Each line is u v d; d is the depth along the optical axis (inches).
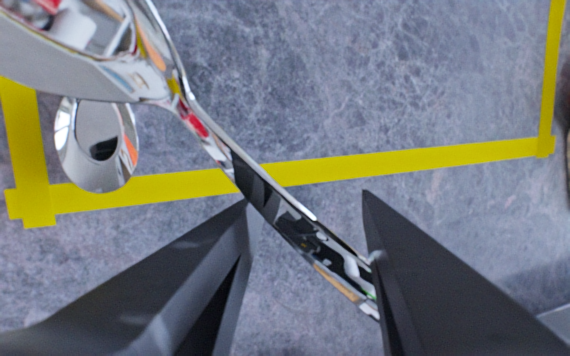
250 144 9.71
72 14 2.71
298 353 11.50
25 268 8.42
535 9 12.18
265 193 3.34
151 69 2.98
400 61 10.75
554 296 15.65
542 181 13.89
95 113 8.30
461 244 12.98
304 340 11.48
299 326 11.32
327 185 10.72
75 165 8.22
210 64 8.99
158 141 8.92
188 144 9.17
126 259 9.20
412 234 2.83
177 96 3.02
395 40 10.57
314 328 11.52
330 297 11.51
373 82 10.59
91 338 2.01
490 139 12.51
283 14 9.36
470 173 12.49
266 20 9.24
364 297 4.15
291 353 11.42
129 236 9.12
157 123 8.84
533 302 15.20
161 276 2.60
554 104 13.35
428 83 11.23
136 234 9.17
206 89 9.07
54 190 8.34
